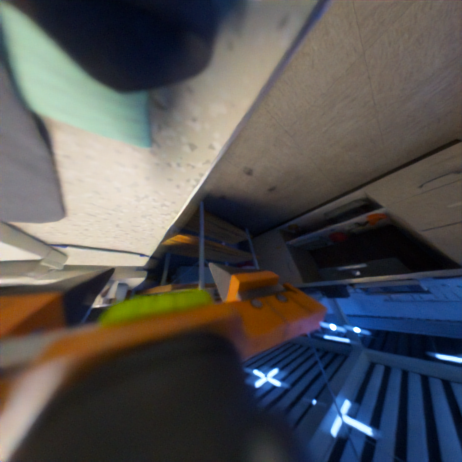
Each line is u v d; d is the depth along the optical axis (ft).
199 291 0.182
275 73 0.196
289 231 5.359
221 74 0.193
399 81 1.649
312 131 2.104
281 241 4.605
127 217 0.505
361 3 1.155
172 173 0.342
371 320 13.084
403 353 8.327
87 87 0.178
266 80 0.203
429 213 2.333
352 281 2.831
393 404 5.151
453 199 2.184
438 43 1.400
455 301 8.896
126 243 0.736
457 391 5.425
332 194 3.713
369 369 7.325
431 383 5.929
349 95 1.731
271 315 0.230
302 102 1.753
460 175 2.195
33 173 0.284
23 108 0.184
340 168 2.864
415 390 5.661
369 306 12.171
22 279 0.632
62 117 0.205
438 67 1.567
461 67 1.585
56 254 0.729
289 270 4.082
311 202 3.990
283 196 3.590
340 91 1.686
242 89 0.209
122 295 1.492
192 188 0.397
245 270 0.367
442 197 2.273
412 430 4.248
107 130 0.225
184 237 2.478
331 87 1.643
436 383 5.903
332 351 9.248
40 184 0.312
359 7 1.172
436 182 2.366
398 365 7.079
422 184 2.418
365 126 2.108
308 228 5.249
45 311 0.169
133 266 1.356
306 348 10.201
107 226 0.552
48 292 0.196
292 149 2.355
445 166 2.337
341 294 3.029
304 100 1.736
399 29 1.297
